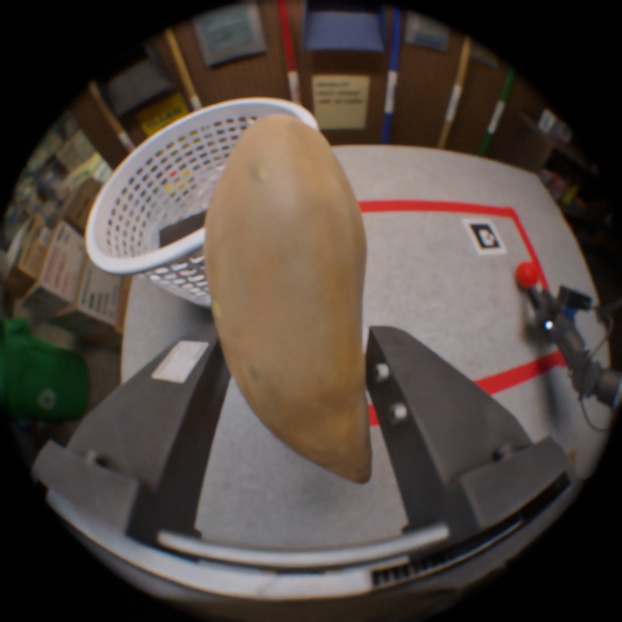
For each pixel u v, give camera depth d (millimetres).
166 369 68
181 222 322
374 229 465
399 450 61
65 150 1721
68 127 1569
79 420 1072
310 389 71
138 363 416
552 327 277
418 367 73
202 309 439
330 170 64
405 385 66
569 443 267
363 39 335
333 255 63
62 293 556
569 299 221
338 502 318
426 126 720
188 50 318
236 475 342
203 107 576
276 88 564
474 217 464
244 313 65
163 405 55
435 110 630
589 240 973
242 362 70
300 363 68
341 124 743
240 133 281
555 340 270
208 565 270
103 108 342
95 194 732
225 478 341
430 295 413
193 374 67
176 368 69
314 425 82
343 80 544
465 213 468
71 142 1672
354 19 261
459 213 469
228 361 80
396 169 522
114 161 641
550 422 301
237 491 332
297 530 303
